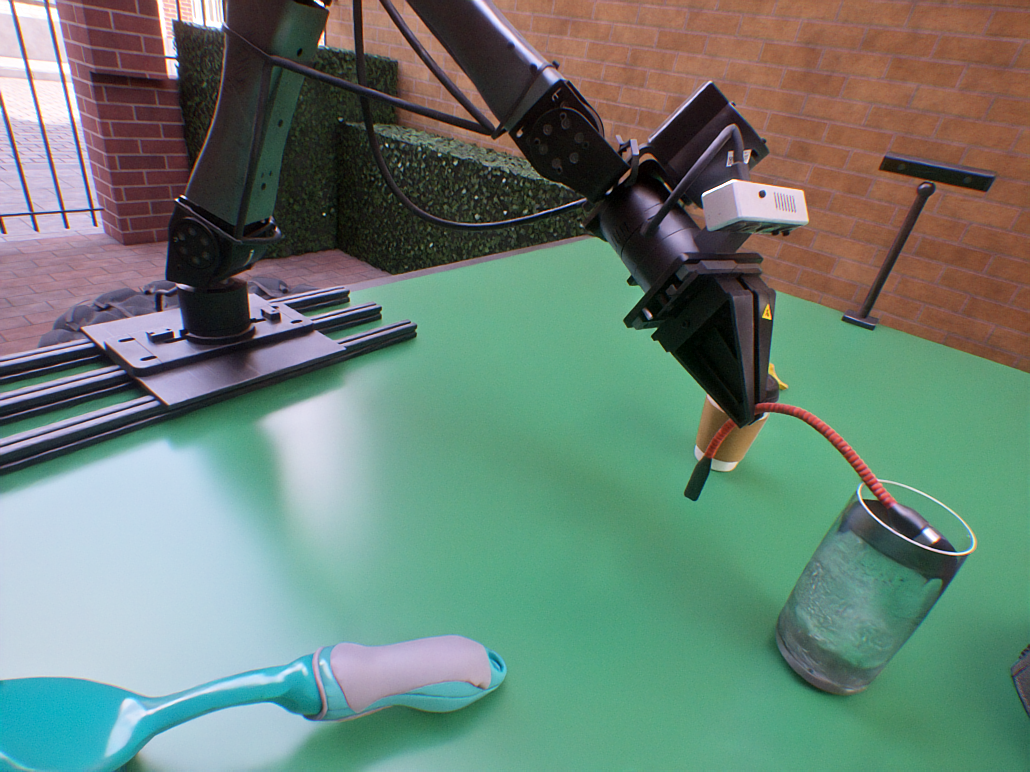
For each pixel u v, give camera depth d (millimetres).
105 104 2524
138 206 2796
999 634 437
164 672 310
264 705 304
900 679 385
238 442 491
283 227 2965
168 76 2773
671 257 401
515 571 414
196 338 554
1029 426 798
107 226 2879
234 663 321
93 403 506
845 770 324
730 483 556
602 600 403
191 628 335
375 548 412
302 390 579
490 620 374
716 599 421
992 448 718
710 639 389
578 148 405
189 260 511
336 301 775
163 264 2692
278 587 370
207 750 281
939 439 716
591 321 881
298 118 2774
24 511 390
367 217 3034
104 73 2429
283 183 2863
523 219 478
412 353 690
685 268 369
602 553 444
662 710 338
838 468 614
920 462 655
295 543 404
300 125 2803
